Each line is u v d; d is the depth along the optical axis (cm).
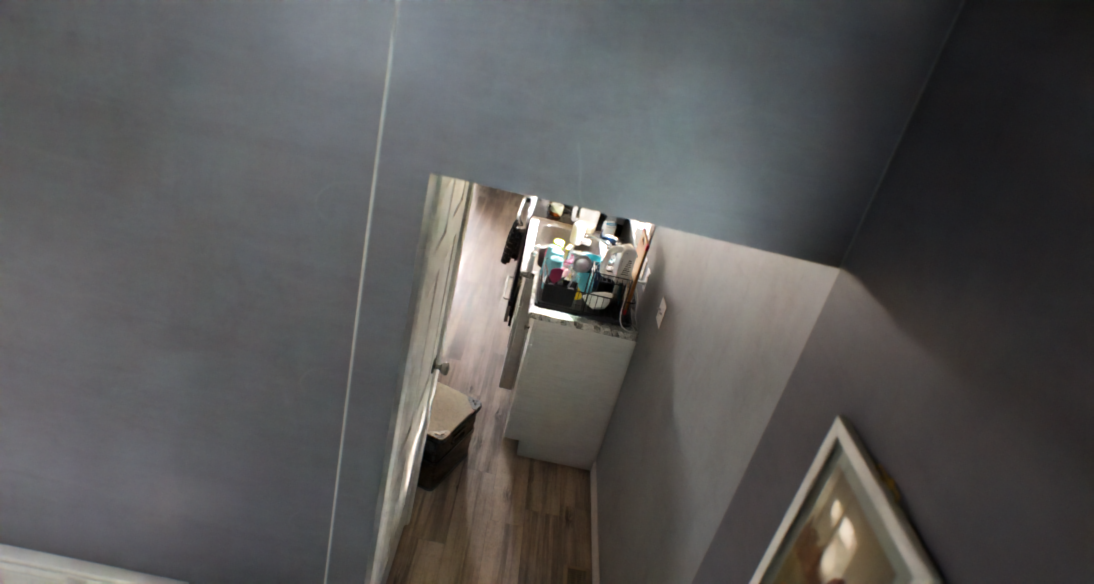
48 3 133.7
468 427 356.1
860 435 125.6
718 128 136.9
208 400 174.2
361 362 166.3
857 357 133.0
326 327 162.5
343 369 167.5
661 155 139.9
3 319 167.1
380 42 133.4
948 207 115.0
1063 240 88.9
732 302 214.2
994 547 88.5
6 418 180.9
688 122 136.7
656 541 234.3
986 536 90.2
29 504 194.4
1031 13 105.4
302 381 169.8
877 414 121.8
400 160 143.6
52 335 168.3
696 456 214.0
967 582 91.6
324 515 189.3
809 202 142.4
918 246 121.1
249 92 139.1
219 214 151.4
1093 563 74.5
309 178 146.5
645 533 249.8
